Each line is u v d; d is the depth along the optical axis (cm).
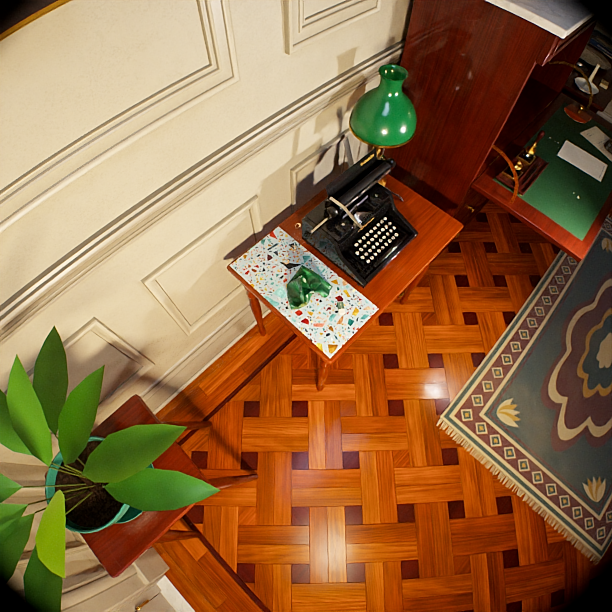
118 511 65.2
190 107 75.4
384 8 99.8
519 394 168.7
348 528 145.1
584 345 179.3
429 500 149.5
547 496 147.5
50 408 64.1
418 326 185.7
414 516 146.8
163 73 67.1
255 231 131.2
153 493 58.1
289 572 137.6
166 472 59.3
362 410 167.1
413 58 112.5
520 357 177.0
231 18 67.5
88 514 66.8
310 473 155.1
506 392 169.3
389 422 164.6
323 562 139.3
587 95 162.5
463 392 169.7
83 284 87.8
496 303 191.4
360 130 111.7
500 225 215.0
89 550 109.1
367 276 119.0
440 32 99.8
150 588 128.1
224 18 66.8
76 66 54.2
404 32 115.6
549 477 151.2
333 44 95.9
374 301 116.9
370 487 152.4
